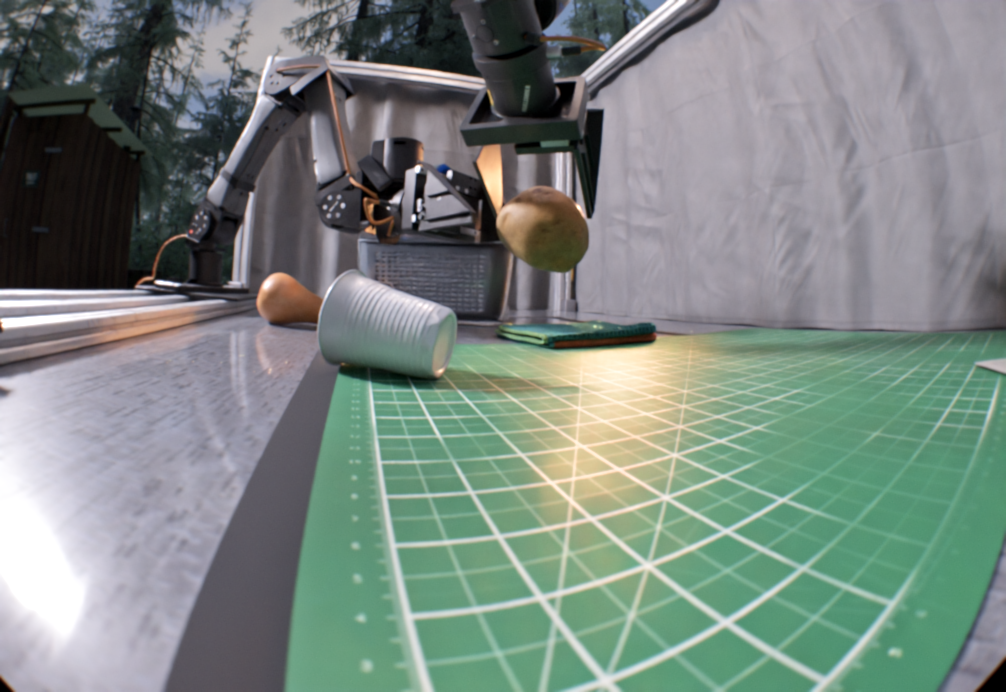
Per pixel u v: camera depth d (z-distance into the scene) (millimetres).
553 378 276
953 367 148
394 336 244
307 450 128
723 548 67
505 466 127
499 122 333
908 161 363
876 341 308
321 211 529
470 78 1273
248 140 582
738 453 122
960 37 248
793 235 578
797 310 556
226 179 576
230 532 67
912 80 345
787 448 116
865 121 442
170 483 79
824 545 54
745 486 95
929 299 321
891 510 55
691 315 794
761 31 631
